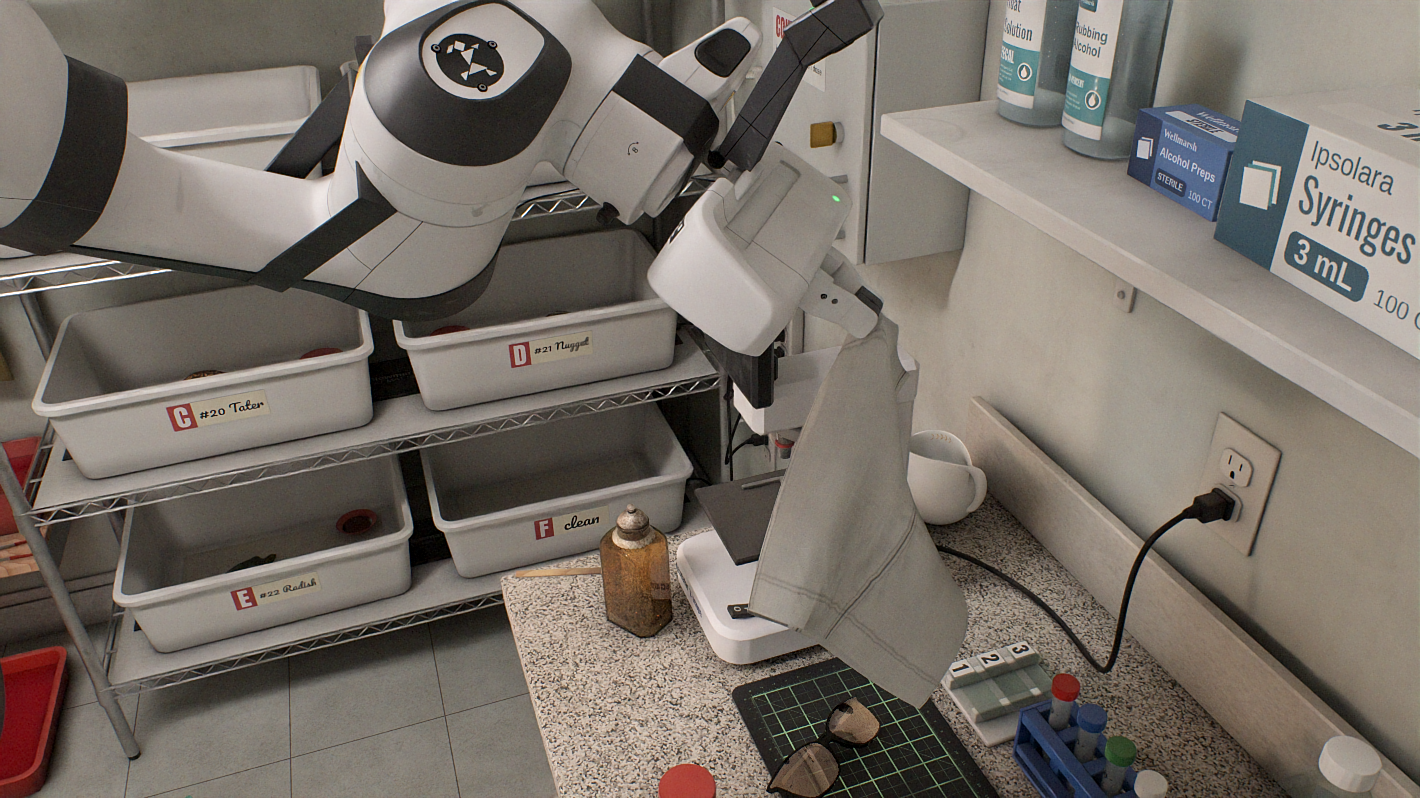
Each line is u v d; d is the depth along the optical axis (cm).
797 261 56.5
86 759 208.7
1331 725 84.2
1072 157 85.8
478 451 247.8
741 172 62.9
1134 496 107.7
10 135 43.0
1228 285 64.7
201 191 53.9
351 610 215.4
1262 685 90.5
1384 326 58.3
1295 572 89.3
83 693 223.8
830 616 67.9
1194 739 95.5
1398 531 78.9
